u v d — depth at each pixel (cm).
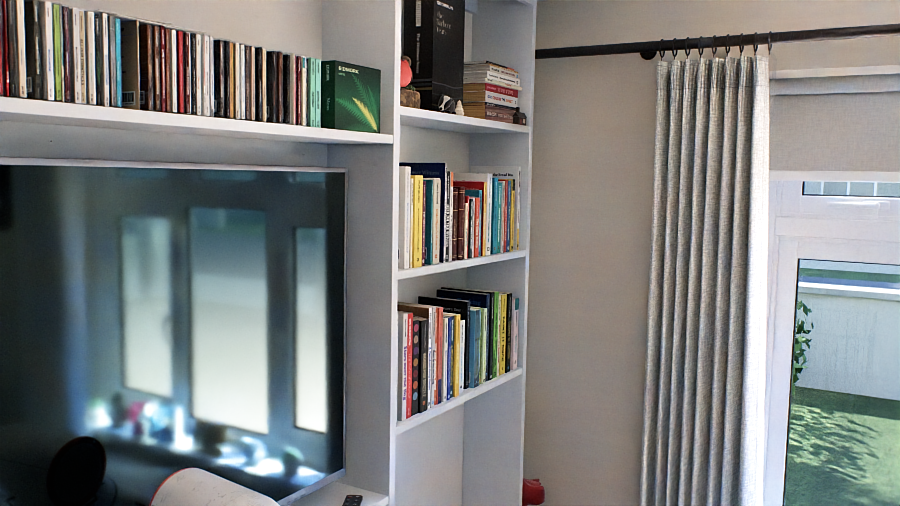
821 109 206.8
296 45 163.1
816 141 208.0
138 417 121.4
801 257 219.2
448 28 185.3
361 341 170.4
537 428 244.8
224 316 135.5
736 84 198.0
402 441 208.8
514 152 222.8
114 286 116.1
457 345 194.2
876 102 200.3
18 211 102.8
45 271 106.6
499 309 214.4
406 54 183.7
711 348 209.2
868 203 205.5
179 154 136.6
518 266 224.8
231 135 139.7
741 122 194.0
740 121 193.6
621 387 229.9
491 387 209.9
